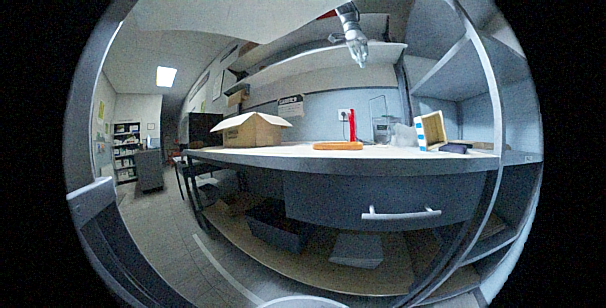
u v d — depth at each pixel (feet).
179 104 11.524
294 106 3.519
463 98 0.988
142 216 1.607
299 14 0.309
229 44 5.061
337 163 0.697
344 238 1.873
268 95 3.902
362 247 1.540
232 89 3.571
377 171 0.598
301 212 0.898
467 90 0.675
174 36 2.171
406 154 0.603
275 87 3.750
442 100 1.599
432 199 0.456
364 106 2.697
